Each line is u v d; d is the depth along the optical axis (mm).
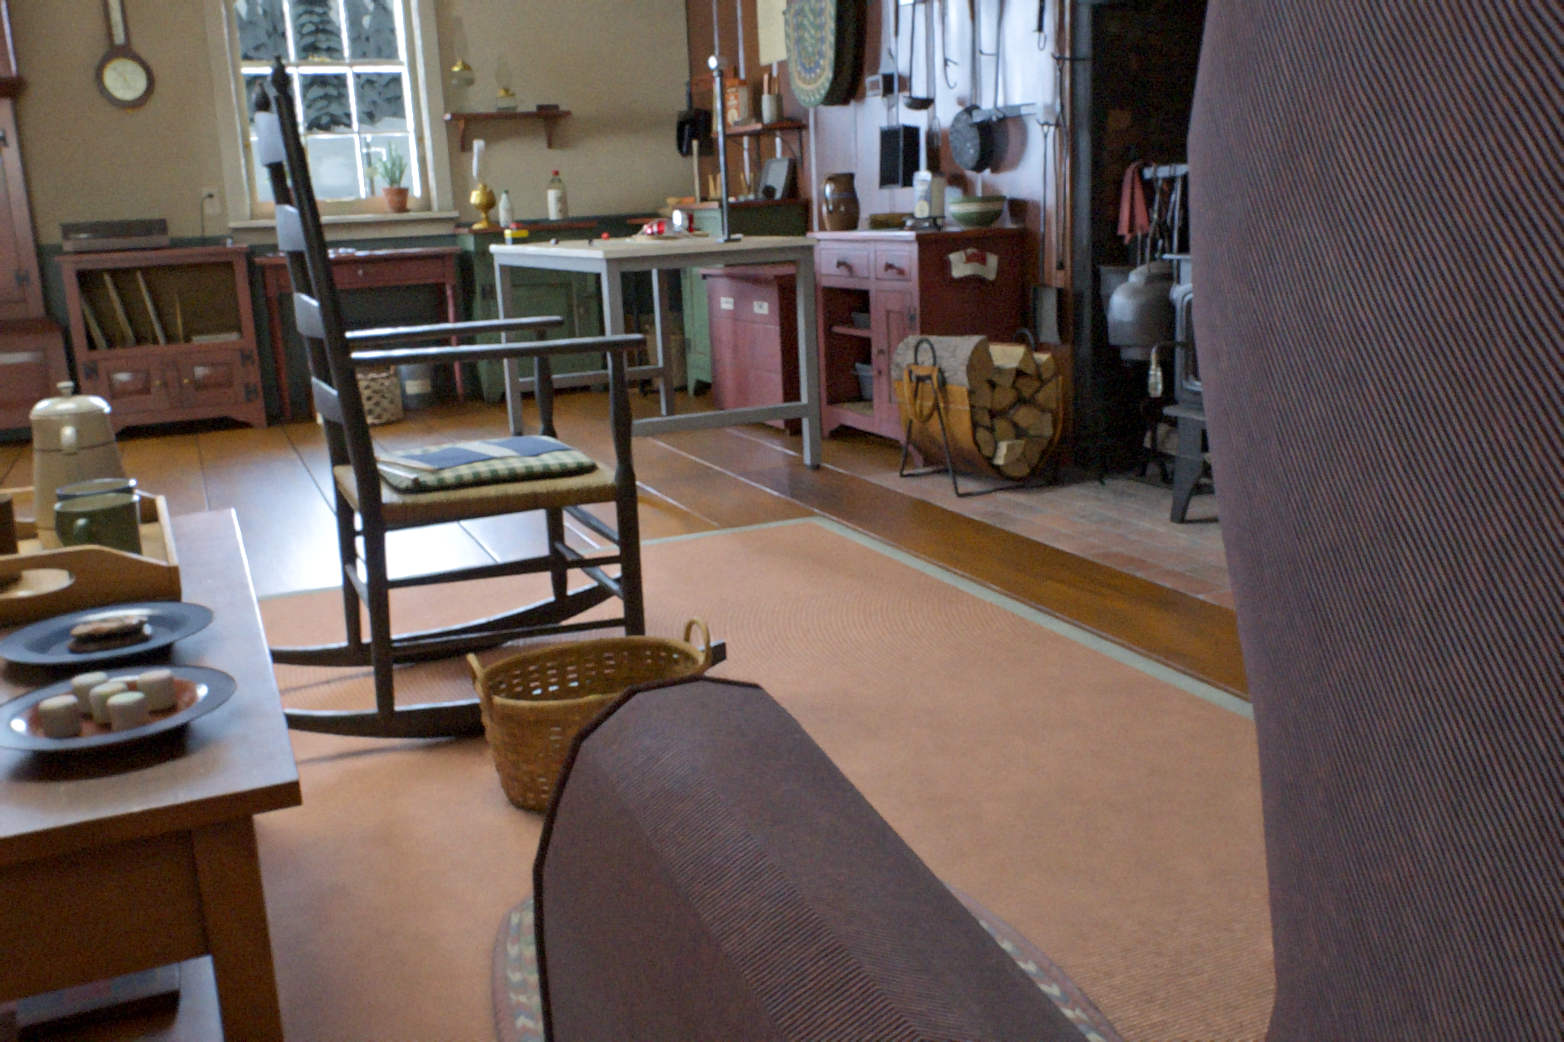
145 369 5851
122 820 978
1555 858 153
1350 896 192
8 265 5768
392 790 2146
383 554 2244
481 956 1653
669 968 493
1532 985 156
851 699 2435
